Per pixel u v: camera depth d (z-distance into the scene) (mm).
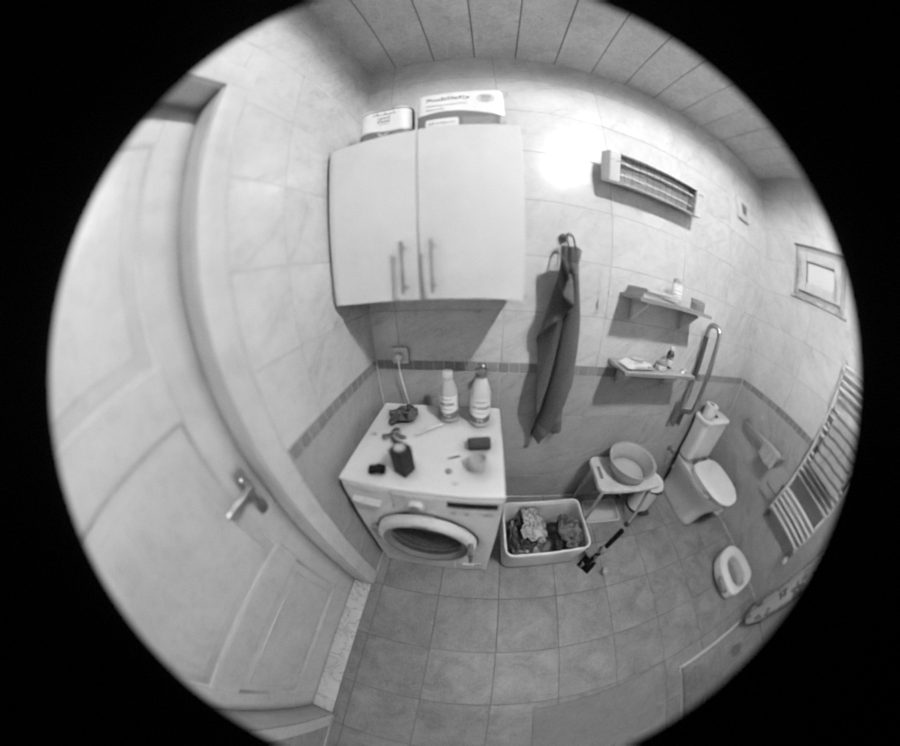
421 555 916
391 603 849
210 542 266
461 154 480
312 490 638
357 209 587
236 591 267
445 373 938
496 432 961
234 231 288
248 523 428
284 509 568
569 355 887
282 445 516
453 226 599
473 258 639
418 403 1258
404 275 685
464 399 1211
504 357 1080
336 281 711
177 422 258
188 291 241
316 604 585
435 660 552
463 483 725
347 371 896
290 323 552
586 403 1137
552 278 884
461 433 963
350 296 733
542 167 653
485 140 446
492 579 997
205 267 239
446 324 1040
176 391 260
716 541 667
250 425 408
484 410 950
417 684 410
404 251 649
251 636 203
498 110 401
